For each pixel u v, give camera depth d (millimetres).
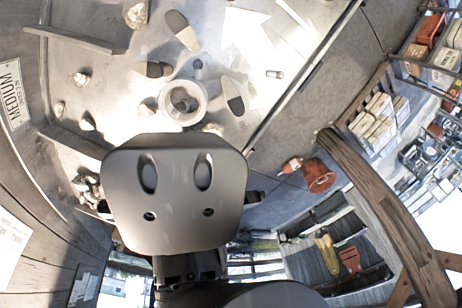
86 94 272
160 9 179
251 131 392
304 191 2319
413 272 298
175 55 248
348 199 2354
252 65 274
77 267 608
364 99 1085
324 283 2034
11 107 117
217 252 86
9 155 150
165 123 353
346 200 2219
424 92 1002
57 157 367
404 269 380
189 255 73
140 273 1693
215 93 315
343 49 869
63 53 181
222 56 260
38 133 241
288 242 3144
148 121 343
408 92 1057
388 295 901
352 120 1248
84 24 159
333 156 1262
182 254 73
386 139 1028
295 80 296
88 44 155
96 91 275
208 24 214
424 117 1329
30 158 222
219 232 50
